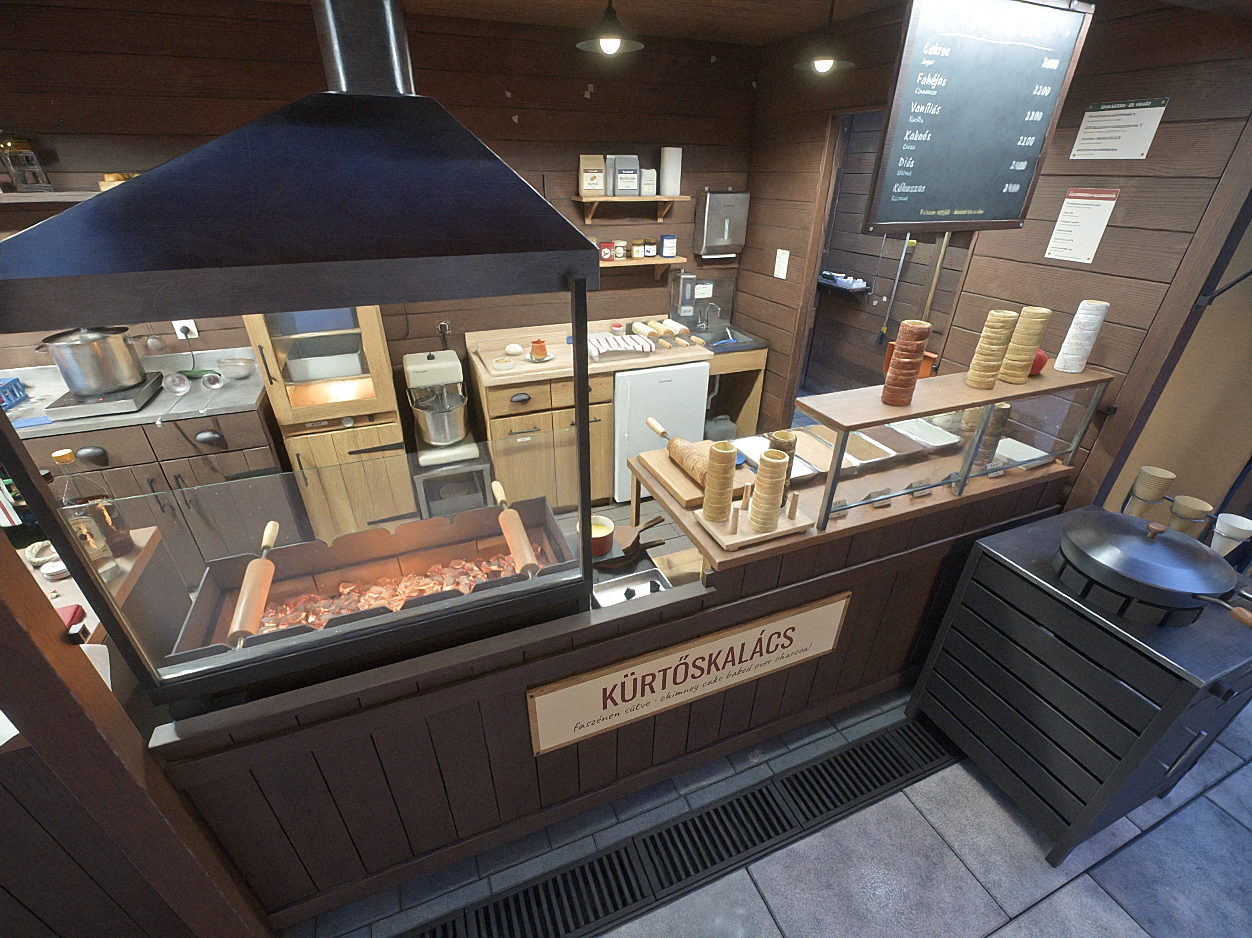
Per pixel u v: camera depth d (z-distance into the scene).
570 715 1.391
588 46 1.750
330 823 1.271
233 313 0.808
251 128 0.791
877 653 1.882
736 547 1.383
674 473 1.677
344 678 1.123
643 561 1.732
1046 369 1.689
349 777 1.224
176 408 2.194
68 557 0.841
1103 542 1.349
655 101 2.824
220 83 2.189
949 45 1.035
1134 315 1.610
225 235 0.779
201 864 1.084
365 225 0.841
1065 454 1.857
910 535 1.617
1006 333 1.446
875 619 1.769
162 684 1.005
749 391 3.505
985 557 1.583
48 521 0.808
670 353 2.953
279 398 2.325
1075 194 1.693
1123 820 1.653
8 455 0.752
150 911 1.193
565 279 0.969
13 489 2.153
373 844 1.363
